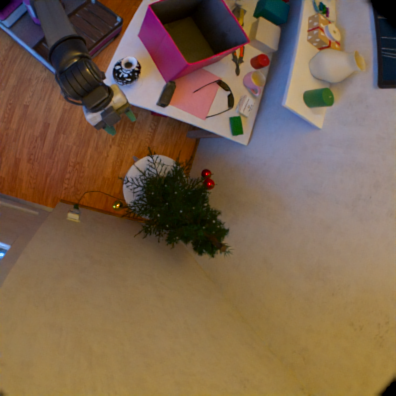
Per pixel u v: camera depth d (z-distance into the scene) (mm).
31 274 658
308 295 624
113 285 819
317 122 707
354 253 521
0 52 1112
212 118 1032
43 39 1024
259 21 891
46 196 1537
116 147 1630
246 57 1009
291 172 830
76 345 467
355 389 343
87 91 405
